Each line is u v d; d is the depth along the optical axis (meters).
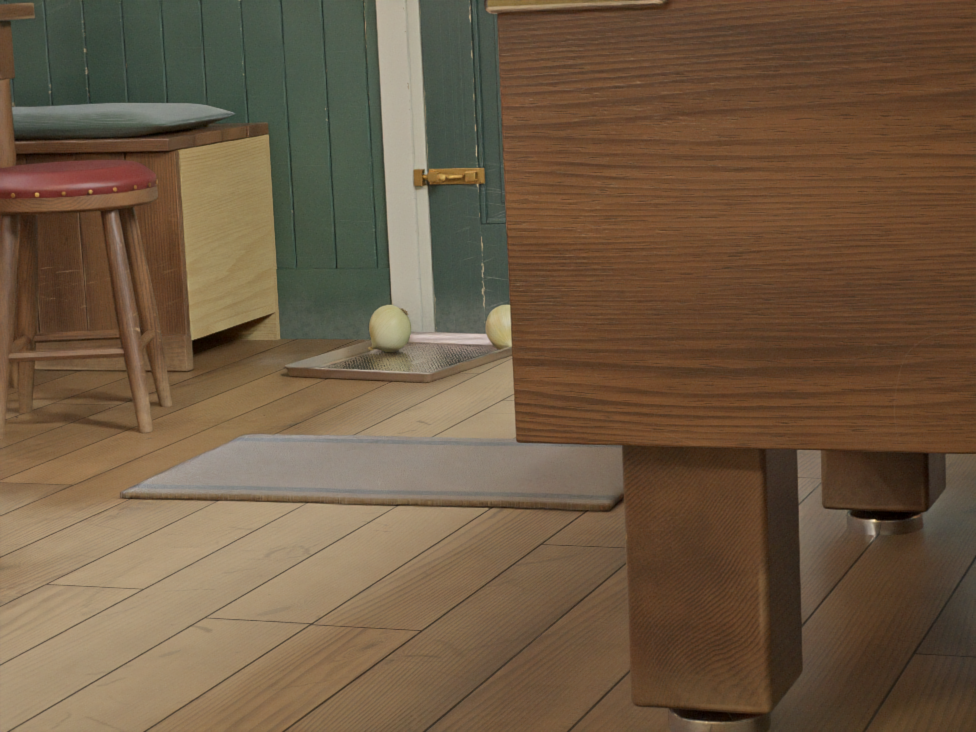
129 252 4.215
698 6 2.110
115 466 3.769
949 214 2.064
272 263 5.033
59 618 2.855
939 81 2.049
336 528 3.264
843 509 3.075
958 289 2.072
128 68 5.101
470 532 3.203
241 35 5.000
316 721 2.406
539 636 2.680
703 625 2.247
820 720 2.336
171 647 2.705
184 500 3.491
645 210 2.158
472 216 4.888
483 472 3.563
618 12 2.136
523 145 2.188
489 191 4.881
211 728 2.399
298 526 3.287
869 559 2.959
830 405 2.129
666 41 2.126
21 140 4.752
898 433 2.111
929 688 2.422
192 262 4.690
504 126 2.191
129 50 5.093
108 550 3.196
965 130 2.048
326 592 2.919
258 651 2.672
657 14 2.124
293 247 5.037
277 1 4.956
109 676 2.601
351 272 4.993
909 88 2.058
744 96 2.109
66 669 2.636
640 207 2.159
